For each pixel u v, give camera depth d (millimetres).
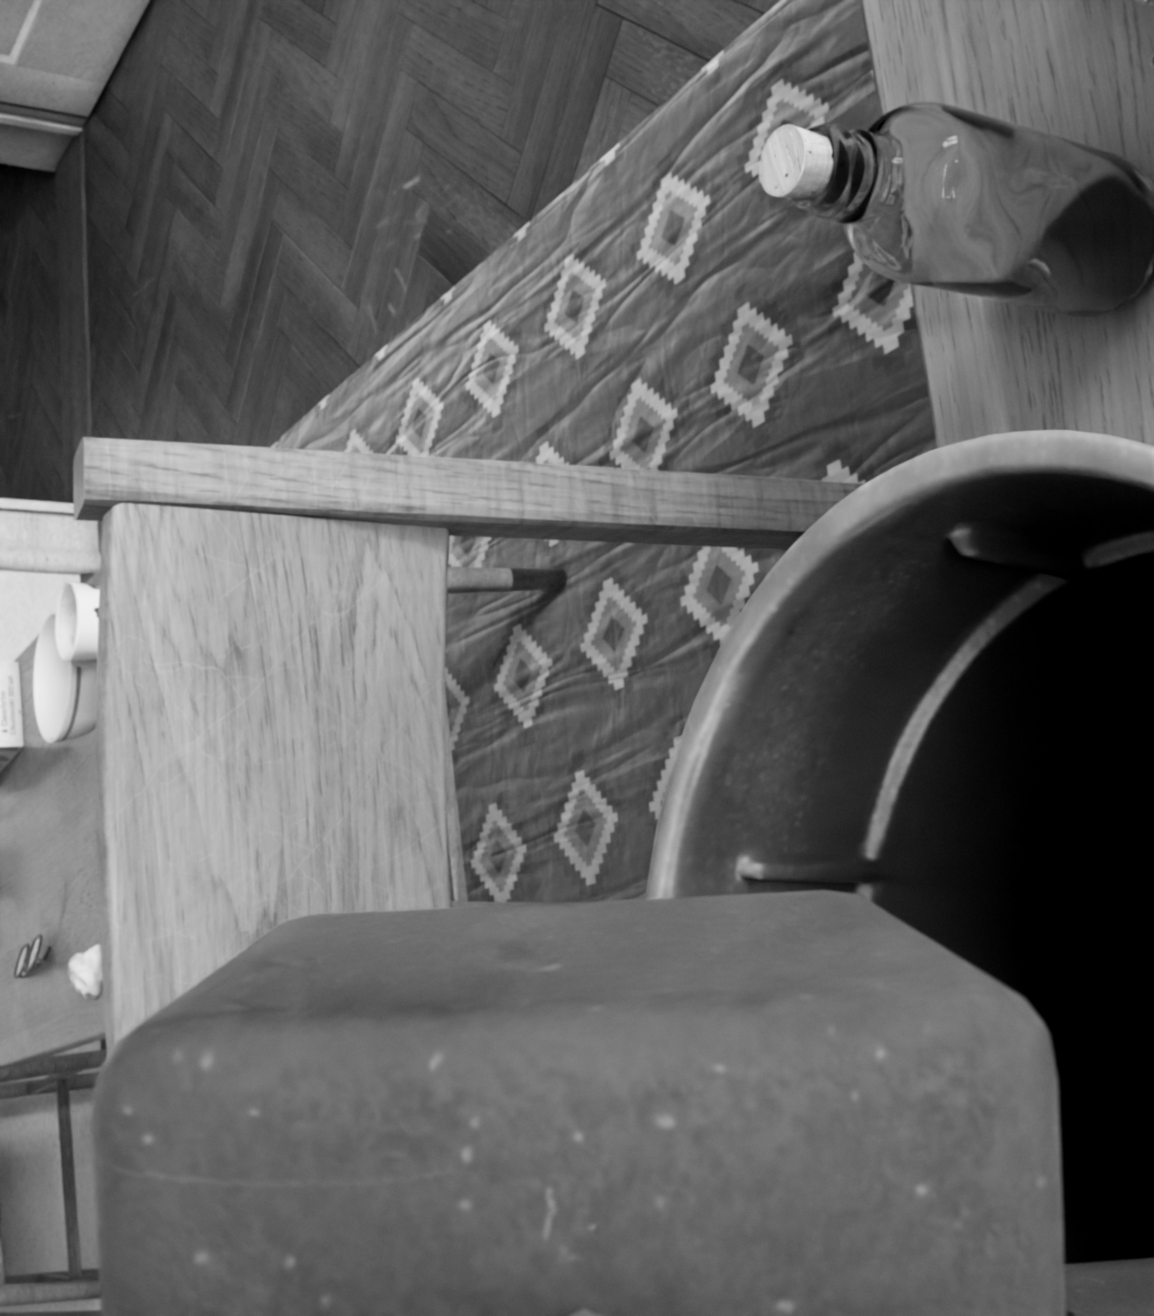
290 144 2819
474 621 2224
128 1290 55
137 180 3492
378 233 2523
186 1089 55
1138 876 337
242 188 2992
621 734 1932
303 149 2772
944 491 244
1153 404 408
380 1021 57
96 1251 3259
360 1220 55
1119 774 325
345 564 735
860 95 1630
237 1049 56
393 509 735
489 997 59
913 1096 55
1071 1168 314
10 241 4350
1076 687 305
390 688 745
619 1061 55
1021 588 280
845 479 1631
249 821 705
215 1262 55
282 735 718
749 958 65
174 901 683
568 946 71
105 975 669
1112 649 298
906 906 313
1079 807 325
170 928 679
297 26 2817
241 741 708
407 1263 55
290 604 723
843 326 1640
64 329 3873
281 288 2824
